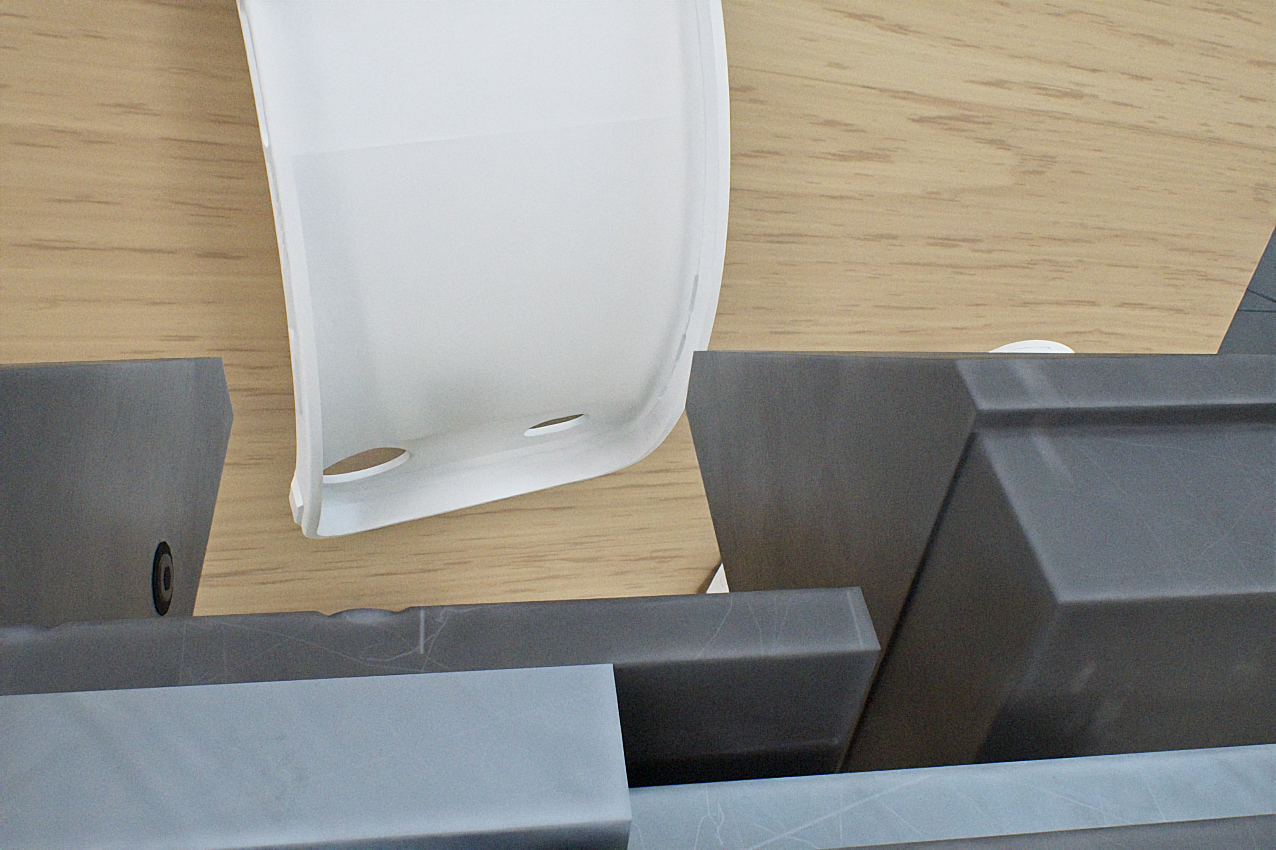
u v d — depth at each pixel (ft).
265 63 0.550
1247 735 0.257
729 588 0.477
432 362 0.689
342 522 0.809
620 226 0.688
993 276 1.018
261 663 0.176
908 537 0.282
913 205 0.939
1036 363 0.255
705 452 0.519
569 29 0.640
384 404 0.699
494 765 0.167
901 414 0.285
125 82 0.644
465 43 0.617
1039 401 0.245
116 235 0.681
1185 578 0.220
